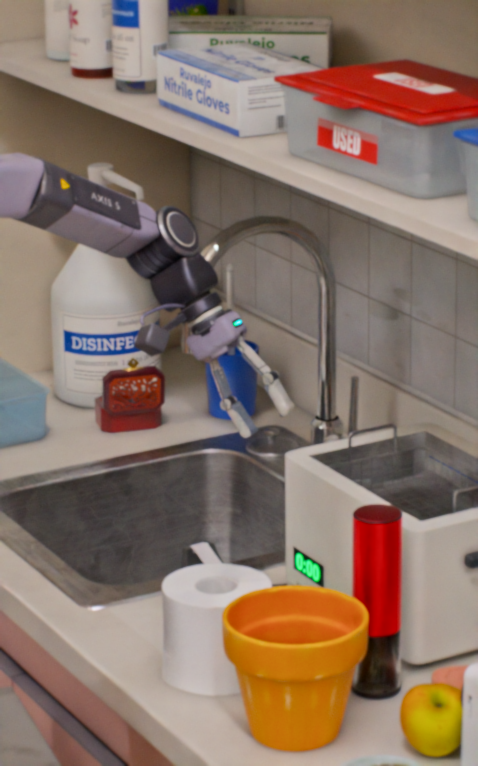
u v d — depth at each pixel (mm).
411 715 2139
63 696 2576
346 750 2182
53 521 2886
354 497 2374
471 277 2721
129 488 2930
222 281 3295
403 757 2118
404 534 2296
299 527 2492
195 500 2983
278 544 2899
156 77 2726
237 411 2280
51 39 2946
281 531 2888
